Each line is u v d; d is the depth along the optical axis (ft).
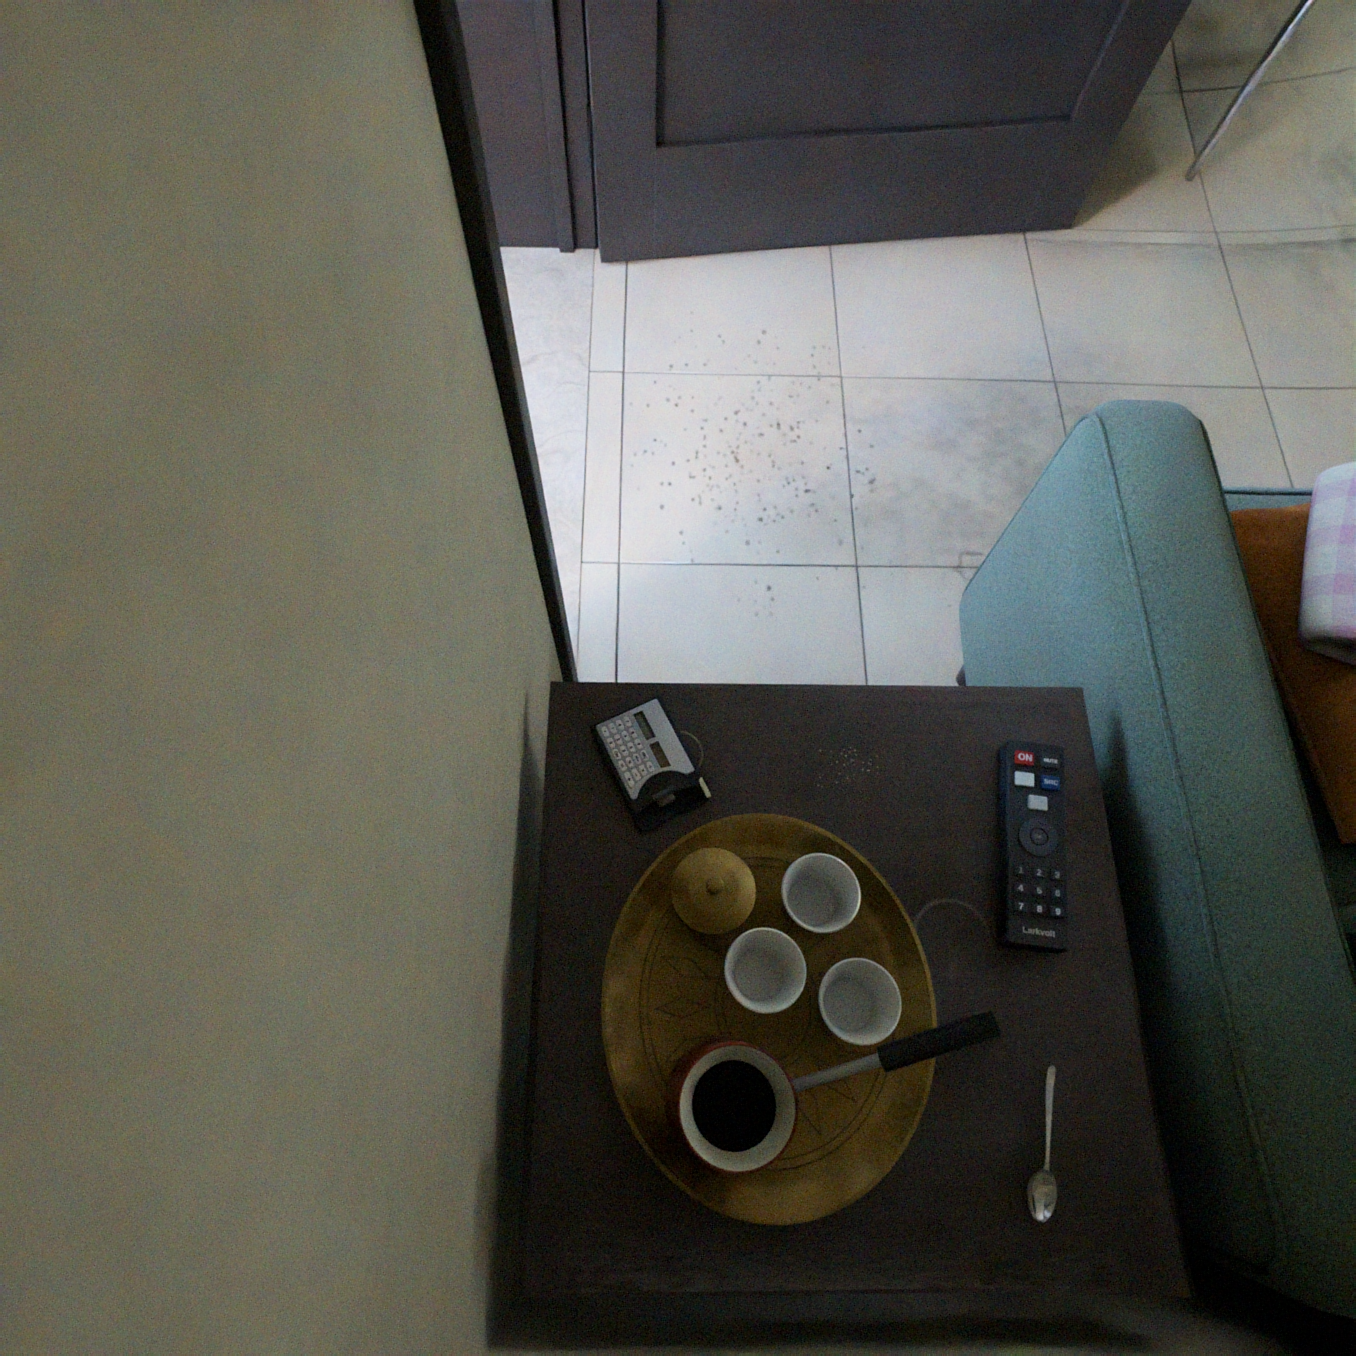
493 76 4.764
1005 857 2.471
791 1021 2.335
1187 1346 2.279
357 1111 1.174
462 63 1.521
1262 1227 2.166
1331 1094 2.200
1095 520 2.957
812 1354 2.110
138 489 0.658
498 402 2.196
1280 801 2.478
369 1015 1.225
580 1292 2.101
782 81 4.839
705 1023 2.325
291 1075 0.954
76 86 0.604
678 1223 2.163
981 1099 2.289
